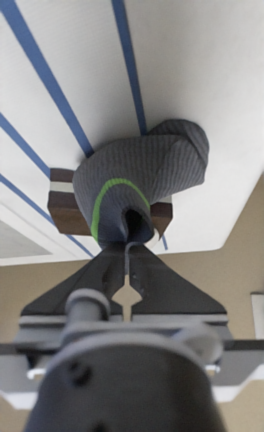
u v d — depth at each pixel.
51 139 0.159
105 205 0.116
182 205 0.244
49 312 0.080
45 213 0.255
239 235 0.458
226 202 0.239
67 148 0.166
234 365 0.072
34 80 0.122
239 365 0.072
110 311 0.082
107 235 0.138
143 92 0.130
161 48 0.110
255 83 0.125
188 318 0.082
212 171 0.193
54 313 0.080
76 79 0.121
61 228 0.212
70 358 0.051
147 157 0.142
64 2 0.093
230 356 0.076
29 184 0.206
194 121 0.148
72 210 0.181
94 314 0.068
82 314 0.065
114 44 0.107
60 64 0.114
